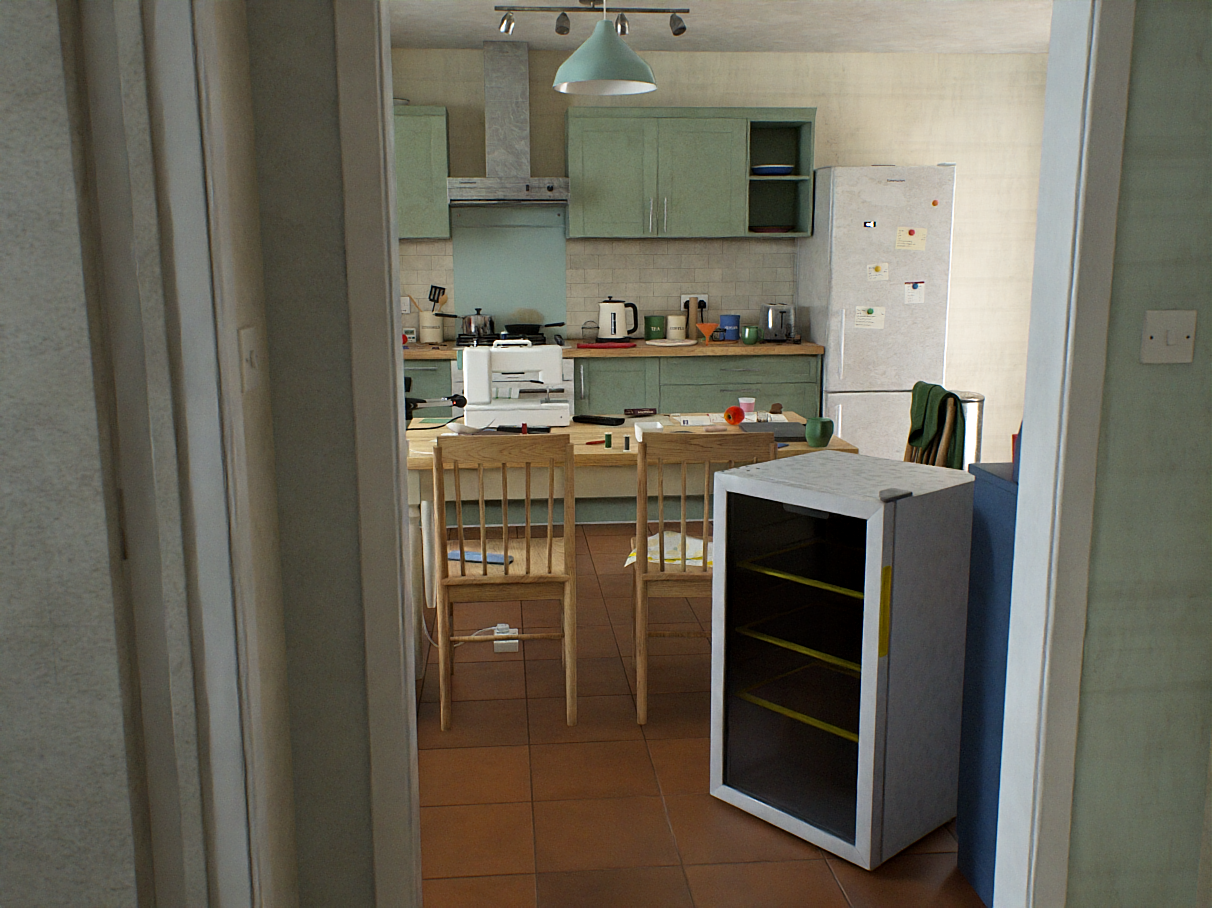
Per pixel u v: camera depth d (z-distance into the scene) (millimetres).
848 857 2548
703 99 5905
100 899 1440
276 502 1728
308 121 1638
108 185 1329
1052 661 1883
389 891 1855
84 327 1308
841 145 6011
